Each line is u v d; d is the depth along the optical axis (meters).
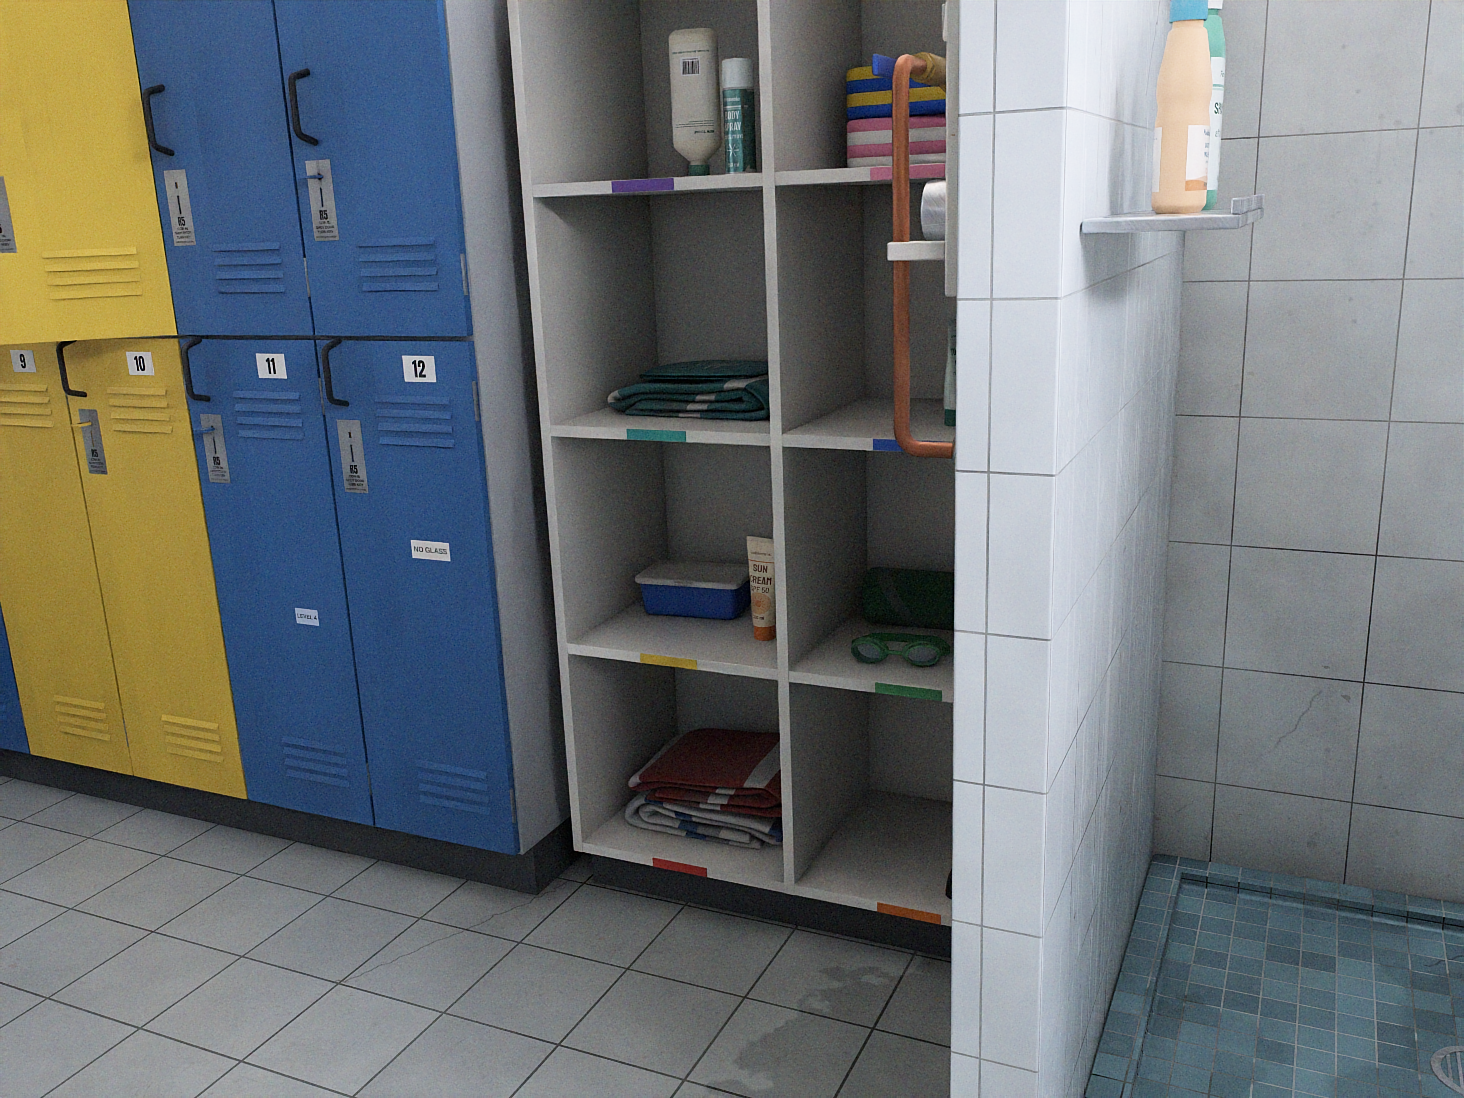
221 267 2.069
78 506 2.365
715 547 2.337
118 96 2.042
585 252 2.038
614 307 2.133
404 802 2.203
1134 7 1.285
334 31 1.861
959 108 1.052
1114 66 1.204
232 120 1.983
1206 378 1.917
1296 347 1.854
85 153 2.051
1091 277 1.178
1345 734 1.963
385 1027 1.857
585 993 1.918
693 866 2.082
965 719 1.189
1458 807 1.921
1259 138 1.806
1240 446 1.921
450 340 1.931
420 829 2.203
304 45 1.890
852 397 2.080
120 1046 1.839
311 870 2.317
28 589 2.490
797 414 1.868
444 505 1.999
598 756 2.200
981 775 1.197
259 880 2.289
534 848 2.180
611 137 2.083
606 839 2.180
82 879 2.319
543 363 1.959
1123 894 1.800
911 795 2.296
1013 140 1.040
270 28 1.908
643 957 2.005
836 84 1.908
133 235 2.096
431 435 1.975
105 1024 1.891
